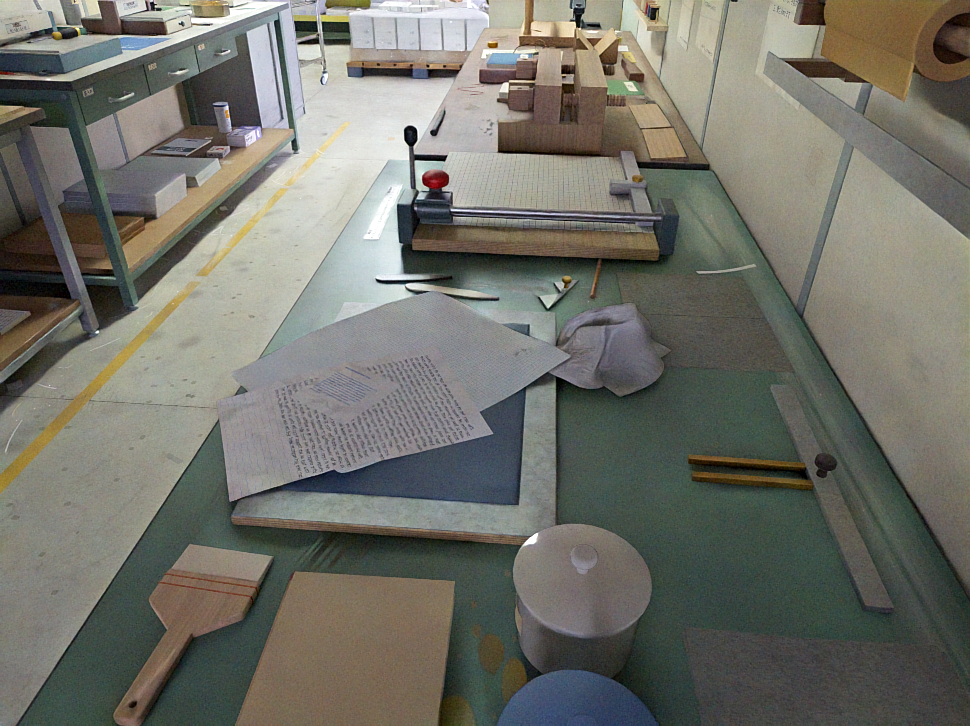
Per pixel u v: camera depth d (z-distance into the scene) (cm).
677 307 110.6
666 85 244.2
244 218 357.9
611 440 83.2
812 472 77.6
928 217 76.0
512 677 57.6
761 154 134.5
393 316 104.8
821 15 87.1
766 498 75.3
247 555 67.1
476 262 124.3
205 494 75.0
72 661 58.6
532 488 74.3
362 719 52.7
